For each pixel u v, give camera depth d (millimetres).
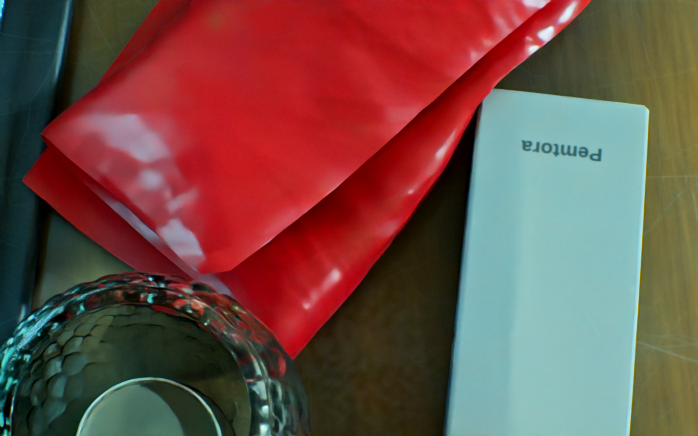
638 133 447
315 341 450
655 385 446
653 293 454
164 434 423
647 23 482
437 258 458
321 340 450
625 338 428
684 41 480
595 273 434
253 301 436
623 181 443
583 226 438
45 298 454
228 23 452
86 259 458
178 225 425
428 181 446
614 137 447
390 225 444
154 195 431
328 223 442
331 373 447
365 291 455
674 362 448
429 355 449
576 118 449
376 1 448
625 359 426
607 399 422
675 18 483
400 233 460
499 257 435
